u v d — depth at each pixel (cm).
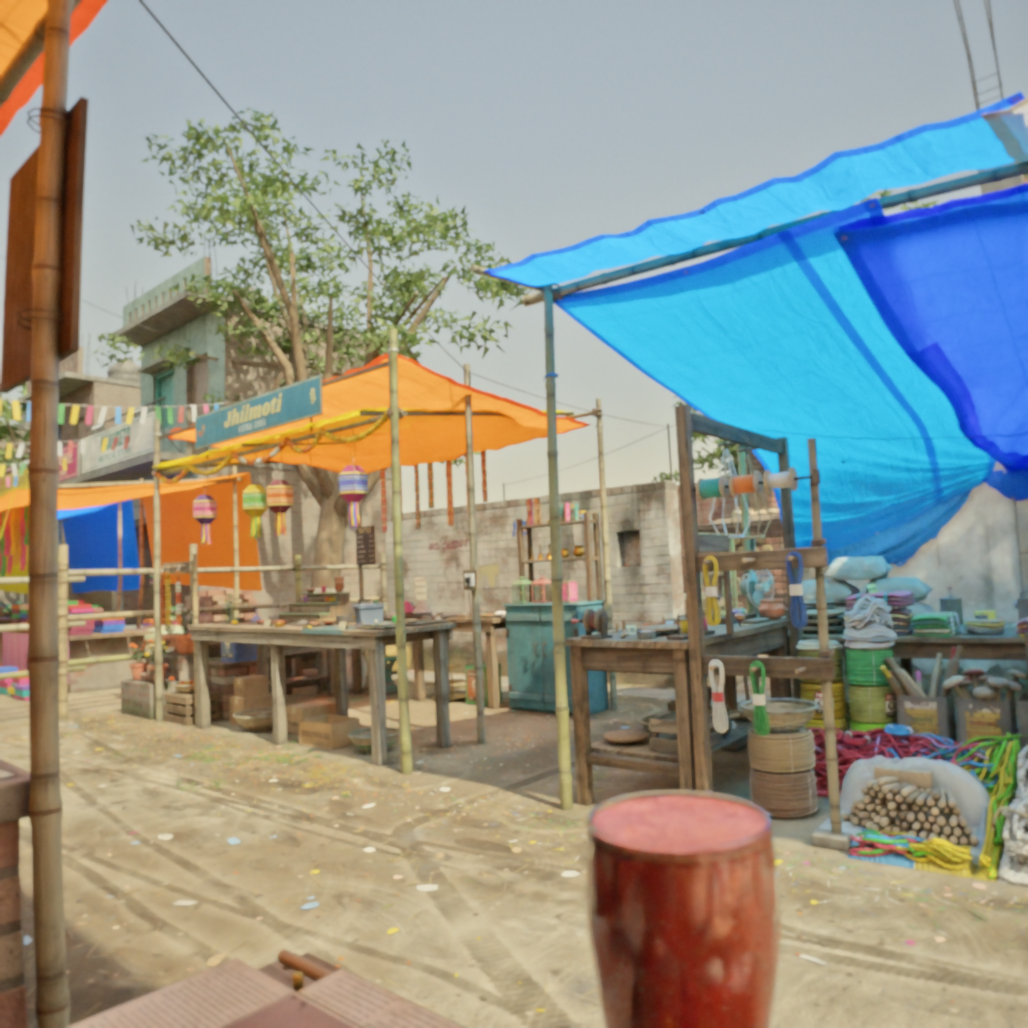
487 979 206.3
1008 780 301.0
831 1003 184.6
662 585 719.0
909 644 393.5
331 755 488.5
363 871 289.2
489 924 240.5
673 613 710.8
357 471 477.2
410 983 205.5
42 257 116.7
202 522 596.5
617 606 749.5
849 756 348.9
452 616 686.7
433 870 288.0
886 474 563.4
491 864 292.0
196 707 607.0
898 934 217.1
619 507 752.3
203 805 383.4
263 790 409.3
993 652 368.2
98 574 696.5
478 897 262.0
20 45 150.2
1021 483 524.1
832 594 483.6
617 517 753.2
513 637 630.0
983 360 375.8
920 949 207.6
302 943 231.0
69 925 244.7
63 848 320.8
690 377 456.5
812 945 214.9
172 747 526.3
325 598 585.0
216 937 235.8
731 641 370.1
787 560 299.8
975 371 387.2
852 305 358.4
